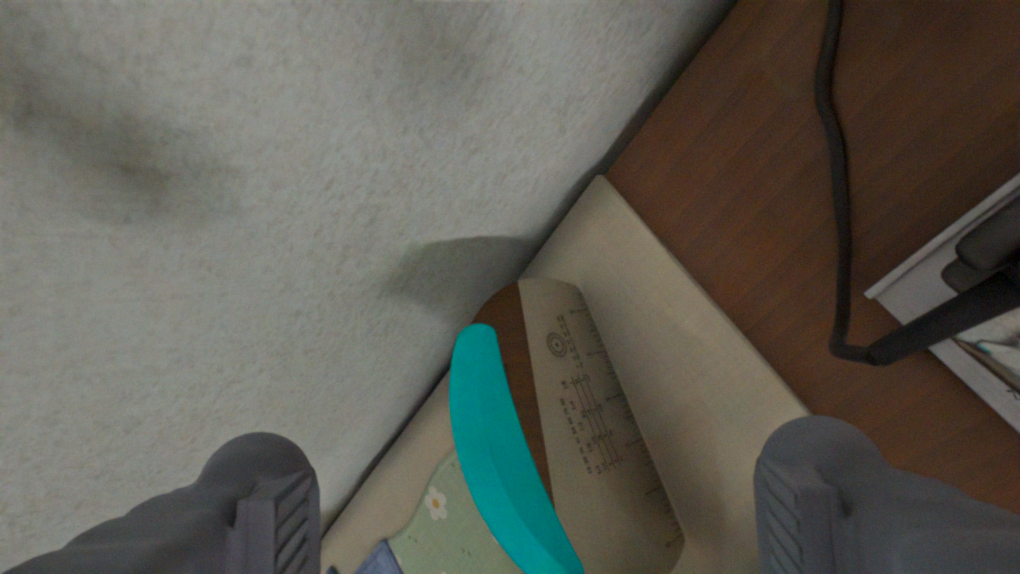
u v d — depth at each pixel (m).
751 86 0.331
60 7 0.179
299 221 0.305
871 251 0.293
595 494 0.334
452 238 0.394
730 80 0.340
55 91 0.196
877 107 0.287
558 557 0.284
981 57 0.258
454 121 0.308
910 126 0.278
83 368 0.304
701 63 0.352
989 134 0.257
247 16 0.210
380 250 0.362
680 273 0.364
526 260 0.476
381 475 0.635
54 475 0.364
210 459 0.145
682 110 0.363
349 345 0.432
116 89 0.206
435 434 0.555
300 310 0.366
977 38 0.258
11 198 0.216
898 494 0.115
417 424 0.580
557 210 0.440
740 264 0.343
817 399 0.316
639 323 0.383
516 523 0.280
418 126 0.297
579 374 0.373
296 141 0.264
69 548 0.100
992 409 0.263
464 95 0.297
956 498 0.111
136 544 0.099
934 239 0.253
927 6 0.270
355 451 0.608
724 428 0.345
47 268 0.247
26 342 0.272
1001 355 0.205
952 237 0.253
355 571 0.660
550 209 0.433
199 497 0.131
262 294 0.335
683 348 0.361
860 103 0.292
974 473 0.269
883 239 0.289
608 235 0.398
